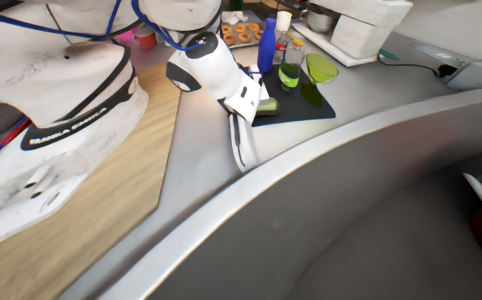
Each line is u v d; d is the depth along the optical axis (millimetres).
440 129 427
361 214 533
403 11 499
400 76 552
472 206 628
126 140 308
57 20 196
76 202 256
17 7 183
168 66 254
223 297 258
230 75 241
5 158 249
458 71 527
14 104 213
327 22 675
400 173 511
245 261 257
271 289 367
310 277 455
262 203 218
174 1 107
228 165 282
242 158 215
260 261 288
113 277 218
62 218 247
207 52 207
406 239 531
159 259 175
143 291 167
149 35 570
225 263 226
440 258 525
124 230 232
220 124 337
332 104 409
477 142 645
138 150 294
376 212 554
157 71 465
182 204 250
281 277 376
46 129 237
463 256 540
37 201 258
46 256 229
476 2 717
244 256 249
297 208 287
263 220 240
